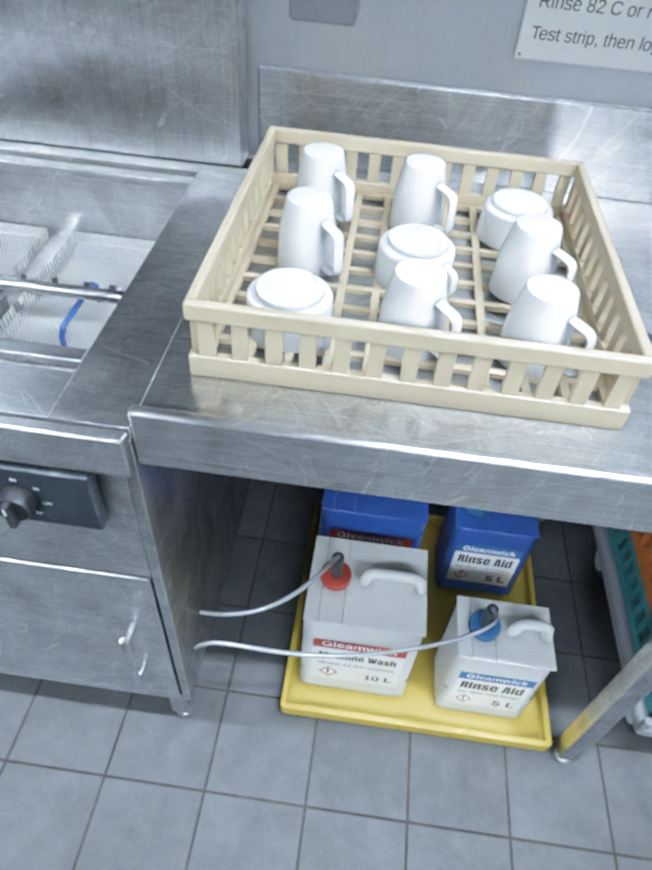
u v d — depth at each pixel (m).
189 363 0.761
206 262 0.732
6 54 1.042
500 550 1.449
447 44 1.017
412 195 0.936
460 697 1.328
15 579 0.944
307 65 1.063
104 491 0.763
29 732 1.306
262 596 1.553
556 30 0.980
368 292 0.868
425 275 0.721
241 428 0.663
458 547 1.460
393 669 1.295
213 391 0.730
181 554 0.983
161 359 0.763
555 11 0.963
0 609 1.023
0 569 0.928
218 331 0.784
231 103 1.055
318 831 1.219
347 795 1.265
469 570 1.521
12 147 1.128
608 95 1.041
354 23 0.950
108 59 1.029
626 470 0.656
